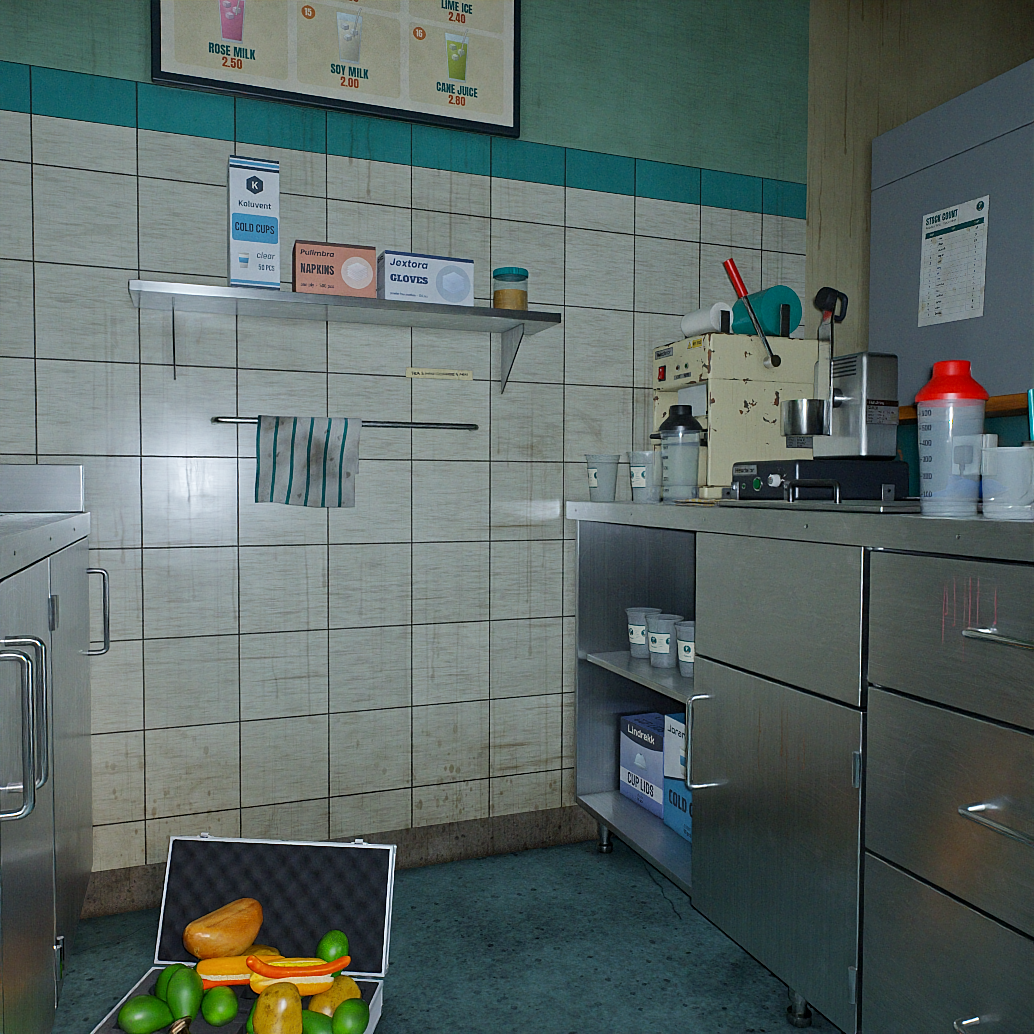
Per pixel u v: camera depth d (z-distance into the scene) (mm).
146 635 1916
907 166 2416
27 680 921
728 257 2409
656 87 2311
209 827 1977
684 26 2334
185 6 1878
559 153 2220
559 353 2240
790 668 1414
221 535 1964
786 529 1415
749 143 2420
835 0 2505
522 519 2220
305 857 1644
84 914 1891
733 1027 1521
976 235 2206
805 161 2488
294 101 1967
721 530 1587
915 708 1171
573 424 2261
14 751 1045
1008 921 1041
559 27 2208
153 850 1936
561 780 2285
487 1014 1555
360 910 1612
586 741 2262
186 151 1909
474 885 2056
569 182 2233
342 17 1995
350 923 1605
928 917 1154
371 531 2084
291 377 2005
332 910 1614
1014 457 1834
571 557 2272
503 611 2210
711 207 2384
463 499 2162
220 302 1821
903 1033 1197
